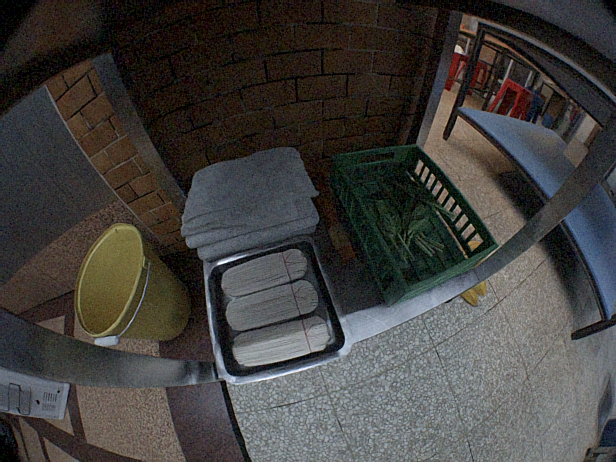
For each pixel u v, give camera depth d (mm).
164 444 300
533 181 541
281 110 373
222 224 322
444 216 446
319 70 319
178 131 323
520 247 261
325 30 249
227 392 416
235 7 171
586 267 342
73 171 237
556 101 1625
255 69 283
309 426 379
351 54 300
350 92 377
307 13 214
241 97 321
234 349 293
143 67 187
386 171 516
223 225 325
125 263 442
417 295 359
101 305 344
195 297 549
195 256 620
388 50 300
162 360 182
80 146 213
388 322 348
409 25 249
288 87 334
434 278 284
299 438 361
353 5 209
